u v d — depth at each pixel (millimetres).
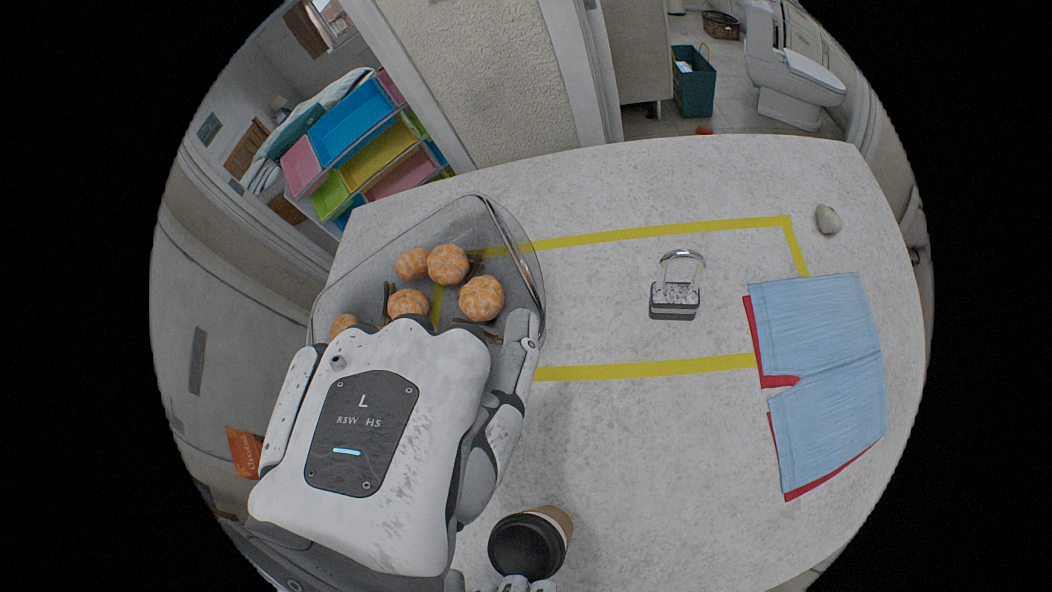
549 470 321
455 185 556
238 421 970
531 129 645
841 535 156
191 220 702
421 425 76
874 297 268
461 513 71
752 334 314
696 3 2233
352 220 621
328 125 1171
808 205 351
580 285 403
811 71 953
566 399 350
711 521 249
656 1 941
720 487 262
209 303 913
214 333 929
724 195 397
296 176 1189
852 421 226
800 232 341
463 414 83
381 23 366
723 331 329
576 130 647
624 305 376
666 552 248
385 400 80
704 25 1983
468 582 280
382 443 69
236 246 937
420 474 64
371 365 91
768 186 382
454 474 71
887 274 267
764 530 222
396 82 496
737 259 356
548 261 431
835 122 1273
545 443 335
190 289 789
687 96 1422
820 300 296
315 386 82
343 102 1122
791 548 194
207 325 890
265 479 52
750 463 262
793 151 392
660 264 268
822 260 317
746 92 1554
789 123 1361
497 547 208
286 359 1368
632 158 468
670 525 261
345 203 1305
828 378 260
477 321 392
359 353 96
